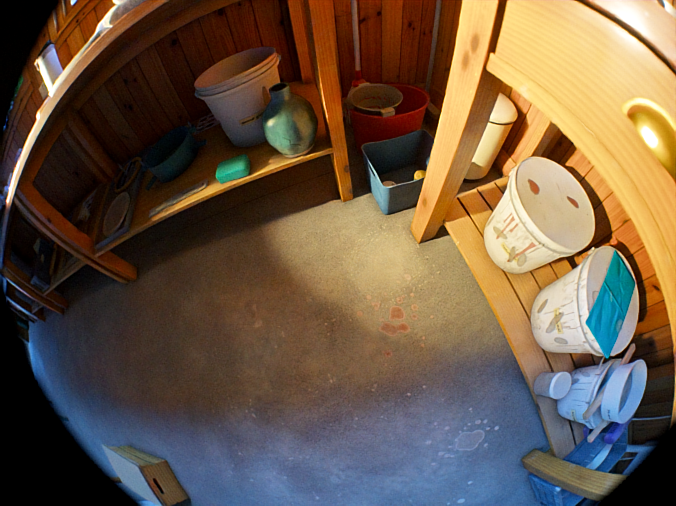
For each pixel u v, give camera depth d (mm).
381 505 290
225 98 510
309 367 601
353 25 769
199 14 474
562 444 251
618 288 303
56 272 363
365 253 810
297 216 897
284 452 419
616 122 120
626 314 265
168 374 512
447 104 389
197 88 472
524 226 449
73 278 628
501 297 580
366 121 848
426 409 516
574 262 660
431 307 700
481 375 559
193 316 663
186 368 545
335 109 561
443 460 397
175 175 634
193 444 354
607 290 307
